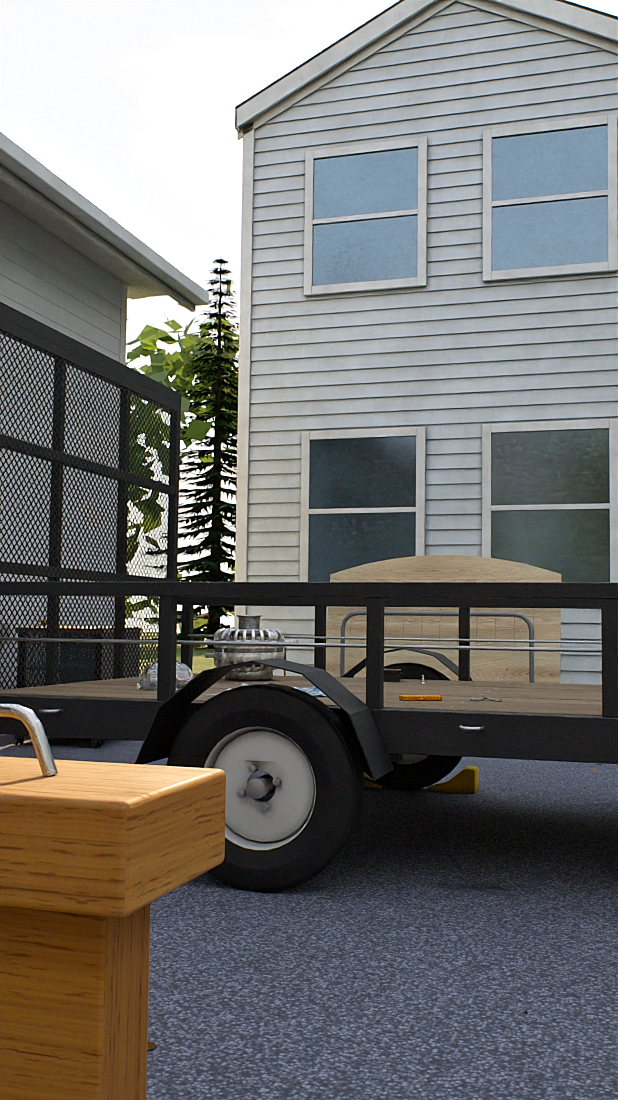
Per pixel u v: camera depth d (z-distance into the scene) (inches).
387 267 349.07
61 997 15.08
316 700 108.90
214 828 16.67
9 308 135.17
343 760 104.88
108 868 13.89
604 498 324.17
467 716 108.06
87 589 121.45
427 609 248.38
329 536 348.55
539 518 329.39
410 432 342.26
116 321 302.47
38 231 263.53
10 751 218.18
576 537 325.78
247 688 108.46
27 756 210.58
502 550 332.01
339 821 104.53
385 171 351.52
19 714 16.30
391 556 342.10
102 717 119.82
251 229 364.22
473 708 112.05
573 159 333.89
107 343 297.39
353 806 104.53
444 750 108.50
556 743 105.36
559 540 327.19
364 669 248.42
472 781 170.84
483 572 247.21
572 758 104.82
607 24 331.13
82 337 284.26
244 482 358.66
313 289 355.17
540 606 165.38
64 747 226.24
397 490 343.01
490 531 332.70
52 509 146.68
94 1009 14.92
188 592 117.83
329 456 350.42
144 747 109.62
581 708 114.32
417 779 173.19
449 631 245.39
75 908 14.00
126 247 266.45
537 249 335.23
